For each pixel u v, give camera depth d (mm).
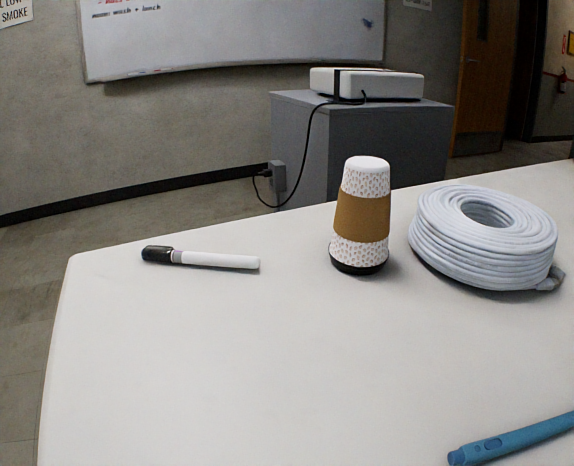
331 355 247
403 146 1001
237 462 173
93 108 1990
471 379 214
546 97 3721
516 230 292
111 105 2031
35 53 1661
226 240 399
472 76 2748
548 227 292
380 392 215
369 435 186
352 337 262
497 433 172
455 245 297
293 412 205
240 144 2521
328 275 336
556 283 282
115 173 2252
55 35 1665
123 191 2334
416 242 347
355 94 925
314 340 261
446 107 997
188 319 284
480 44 2613
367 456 174
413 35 2598
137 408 204
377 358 242
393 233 404
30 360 1057
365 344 255
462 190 384
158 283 328
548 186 550
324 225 426
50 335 1184
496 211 356
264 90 2391
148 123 2188
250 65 2265
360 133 922
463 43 2554
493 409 189
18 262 1648
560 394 185
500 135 3289
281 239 398
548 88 3660
